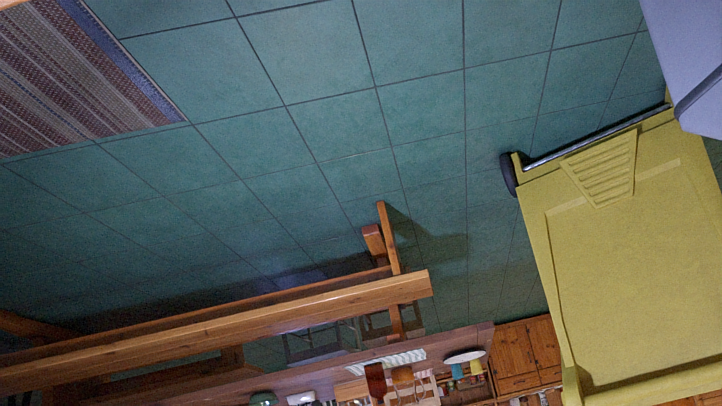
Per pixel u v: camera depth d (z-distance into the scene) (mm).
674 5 1016
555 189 1910
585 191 1853
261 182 1832
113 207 1765
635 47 1612
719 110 966
